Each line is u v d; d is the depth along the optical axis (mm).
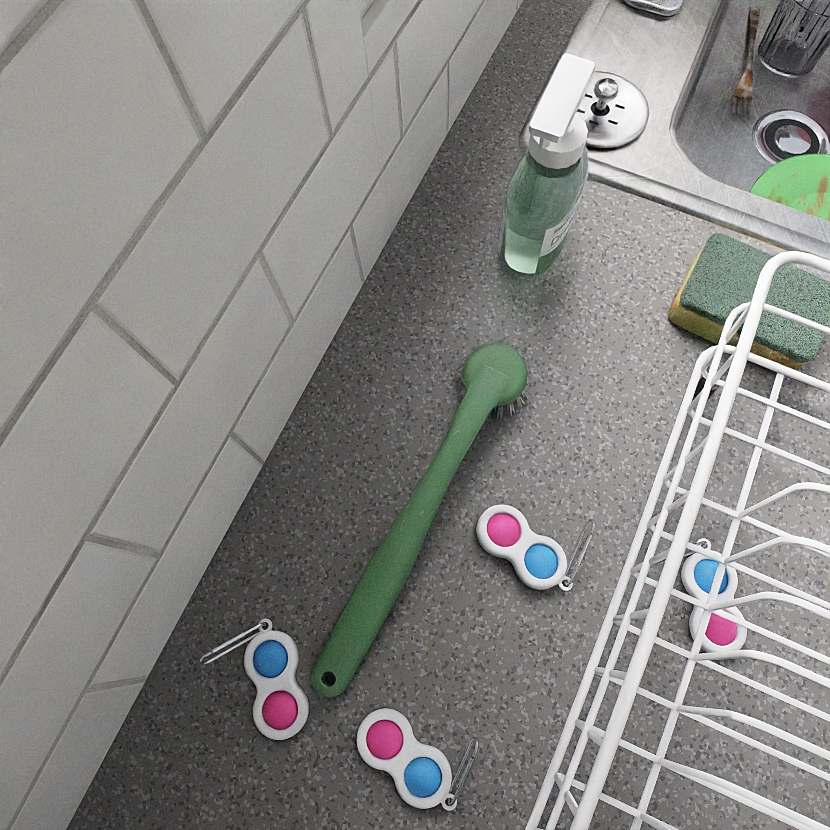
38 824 321
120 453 263
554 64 528
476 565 398
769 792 350
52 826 337
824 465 410
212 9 207
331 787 360
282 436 431
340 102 317
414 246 475
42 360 201
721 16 789
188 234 246
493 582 394
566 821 350
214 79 222
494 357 404
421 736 368
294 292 360
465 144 504
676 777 355
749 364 434
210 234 260
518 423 427
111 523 277
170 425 292
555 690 373
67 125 173
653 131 499
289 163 296
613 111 503
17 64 152
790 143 719
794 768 353
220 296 287
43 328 196
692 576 381
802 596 362
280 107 269
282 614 393
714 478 410
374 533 407
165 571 348
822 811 345
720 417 294
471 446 423
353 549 404
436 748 364
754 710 364
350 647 370
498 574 396
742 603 325
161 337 257
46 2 152
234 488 393
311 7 259
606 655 378
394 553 379
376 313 458
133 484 282
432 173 496
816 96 745
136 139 200
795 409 423
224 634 390
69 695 301
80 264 199
